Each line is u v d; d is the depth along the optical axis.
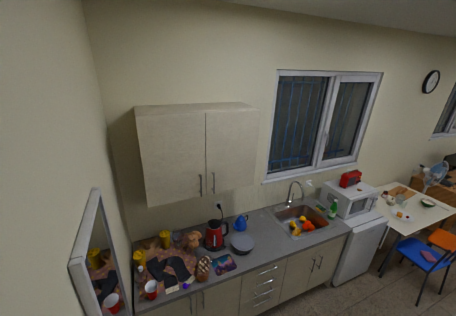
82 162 0.710
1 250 0.284
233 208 2.092
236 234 1.787
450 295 2.338
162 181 1.316
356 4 1.328
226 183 1.526
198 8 1.313
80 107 0.782
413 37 2.181
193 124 1.254
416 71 2.416
